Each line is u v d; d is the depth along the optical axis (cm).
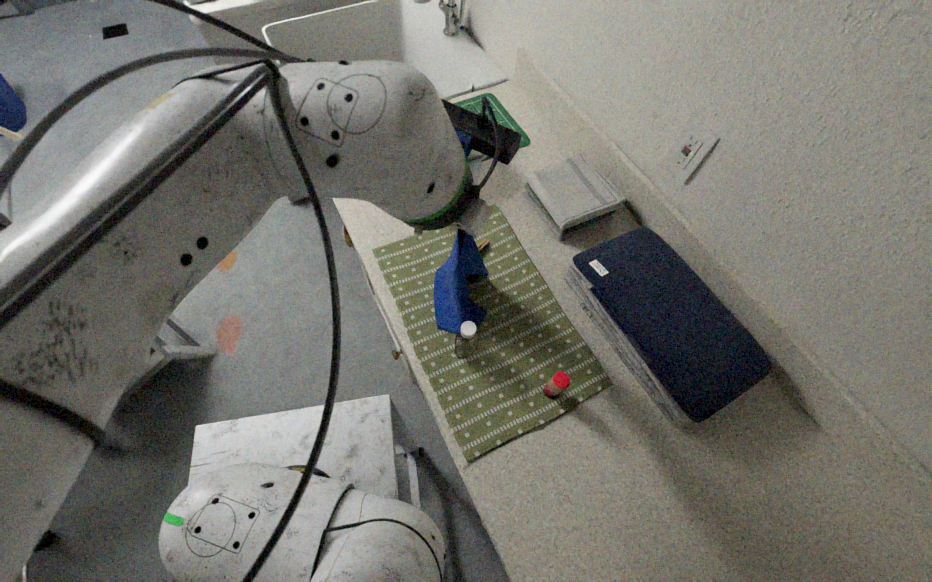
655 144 82.3
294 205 203.6
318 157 29.0
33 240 20.0
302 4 134.6
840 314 63.2
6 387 16.4
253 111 28.8
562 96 99.3
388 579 32.5
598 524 63.4
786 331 70.7
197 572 40.6
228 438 68.9
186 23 274.9
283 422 70.5
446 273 77.0
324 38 140.2
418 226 42.8
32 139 18.3
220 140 27.5
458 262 65.5
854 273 59.2
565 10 90.1
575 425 70.5
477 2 120.6
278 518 42.4
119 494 140.6
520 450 68.2
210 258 27.2
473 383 73.2
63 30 266.5
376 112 27.0
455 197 39.2
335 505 44.4
